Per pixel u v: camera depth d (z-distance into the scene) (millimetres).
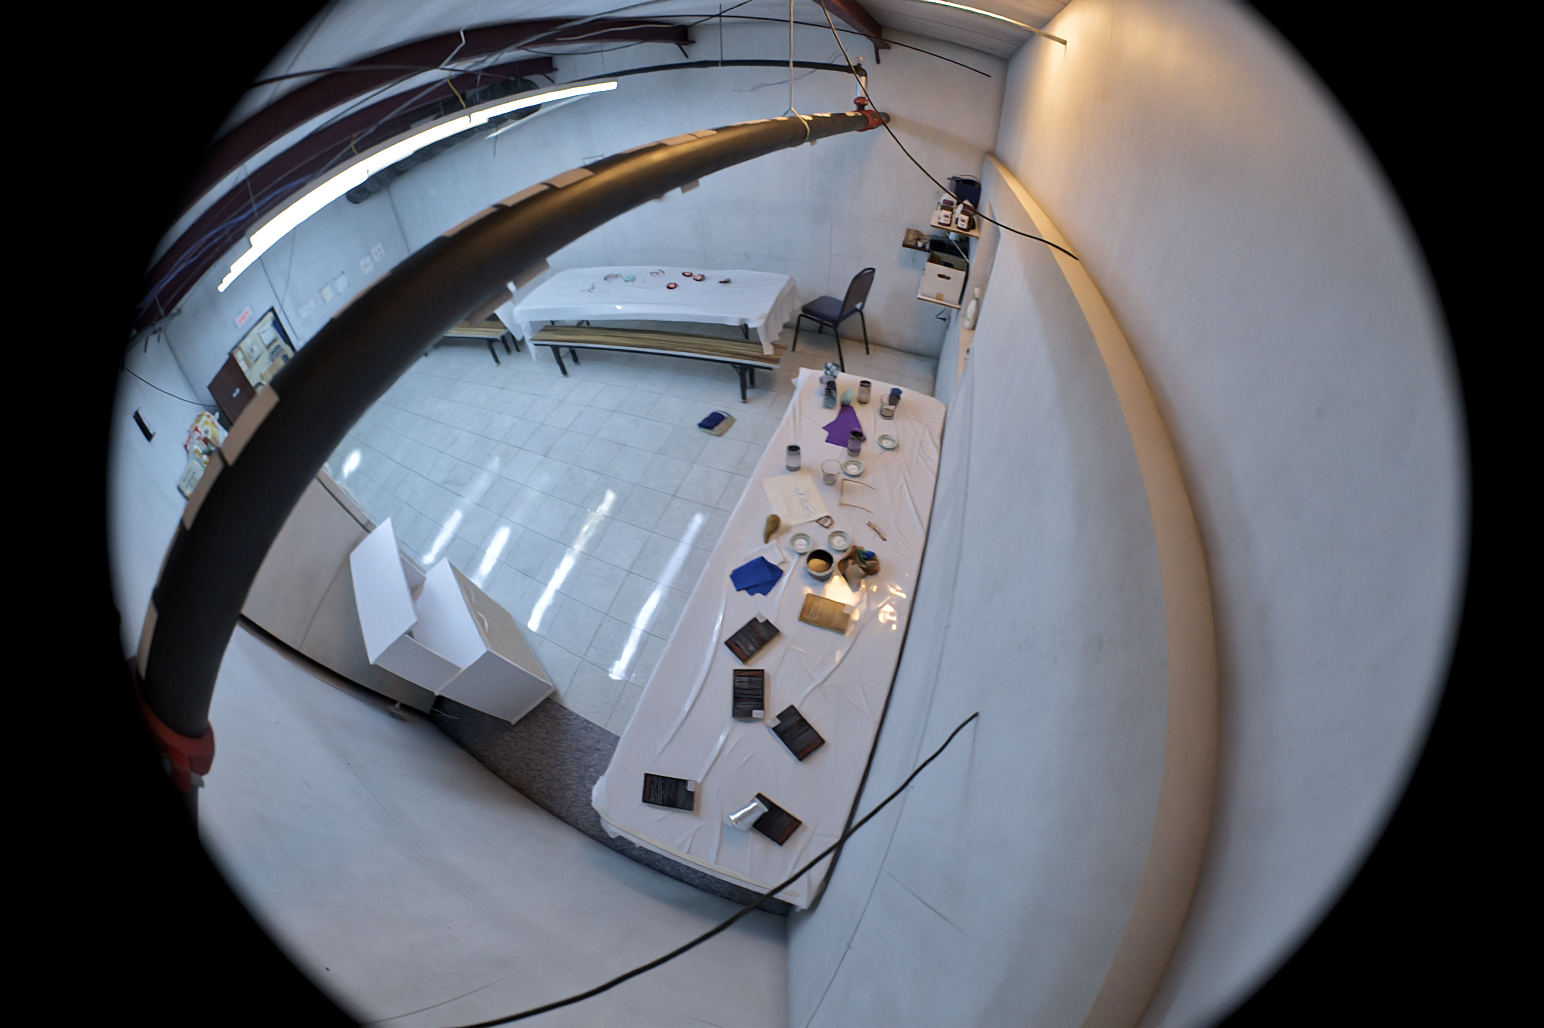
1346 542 99
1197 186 249
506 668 1619
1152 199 368
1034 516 623
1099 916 137
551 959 461
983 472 1068
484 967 299
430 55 568
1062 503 523
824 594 1644
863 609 1606
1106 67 375
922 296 2599
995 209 1554
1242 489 229
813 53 1905
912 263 3166
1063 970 120
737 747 1295
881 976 345
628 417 3316
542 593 2391
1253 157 128
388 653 1034
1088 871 183
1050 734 354
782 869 1032
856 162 2602
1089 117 538
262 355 3828
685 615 1572
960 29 1162
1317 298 112
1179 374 349
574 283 3410
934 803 583
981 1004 154
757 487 1941
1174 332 358
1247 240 188
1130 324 479
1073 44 493
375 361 263
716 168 727
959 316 2578
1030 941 178
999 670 570
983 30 1057
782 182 2909
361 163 679
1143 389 418
